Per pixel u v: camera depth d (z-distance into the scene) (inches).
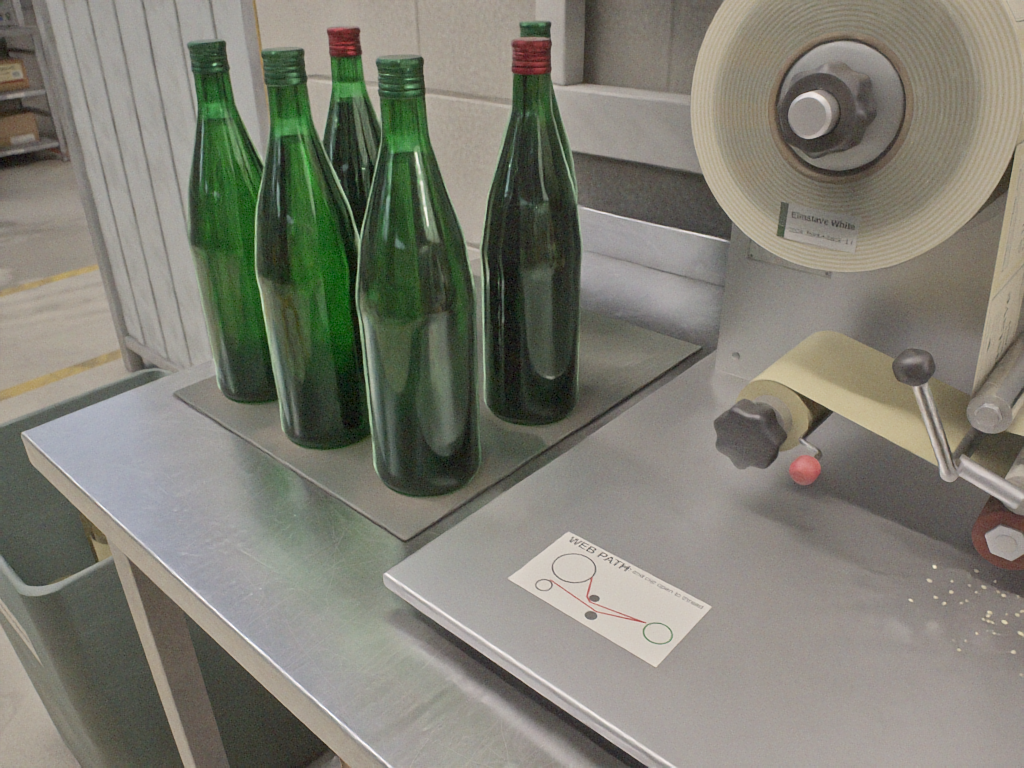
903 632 18.15
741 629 18.36
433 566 20.41
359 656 19.19
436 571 20.24
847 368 22.37
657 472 23.91
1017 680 16.84
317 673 18.74
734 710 16.39
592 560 20.50
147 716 42.75
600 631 18.36
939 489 22.93
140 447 27.43
